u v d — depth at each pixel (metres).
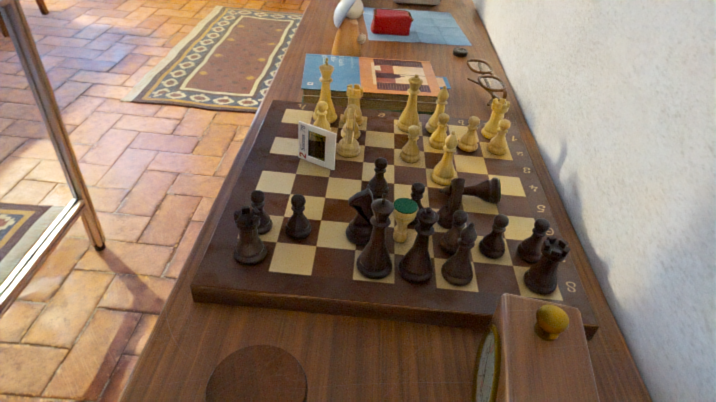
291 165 0.563
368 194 0.438
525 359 0.297
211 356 0.384
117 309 1.366
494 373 0.304
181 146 2.039
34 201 1.695
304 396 0.248
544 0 0.732
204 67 2.658
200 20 3.250
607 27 0.527
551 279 0.426
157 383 0.363
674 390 0.367
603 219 0.494
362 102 0.731
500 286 0.438
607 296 0.472
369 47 0.939
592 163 0.529
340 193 0.528
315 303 0.415
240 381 0.252
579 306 0.427
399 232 0.463
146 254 1.538
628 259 0.443
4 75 2.410
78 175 1.368
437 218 0.398
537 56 0.737
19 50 1.117
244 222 0.404
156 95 2.361
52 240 1.265
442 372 0.389
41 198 1.710
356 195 0.443
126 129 2.109
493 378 0.304
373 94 0.721
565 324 0.301
